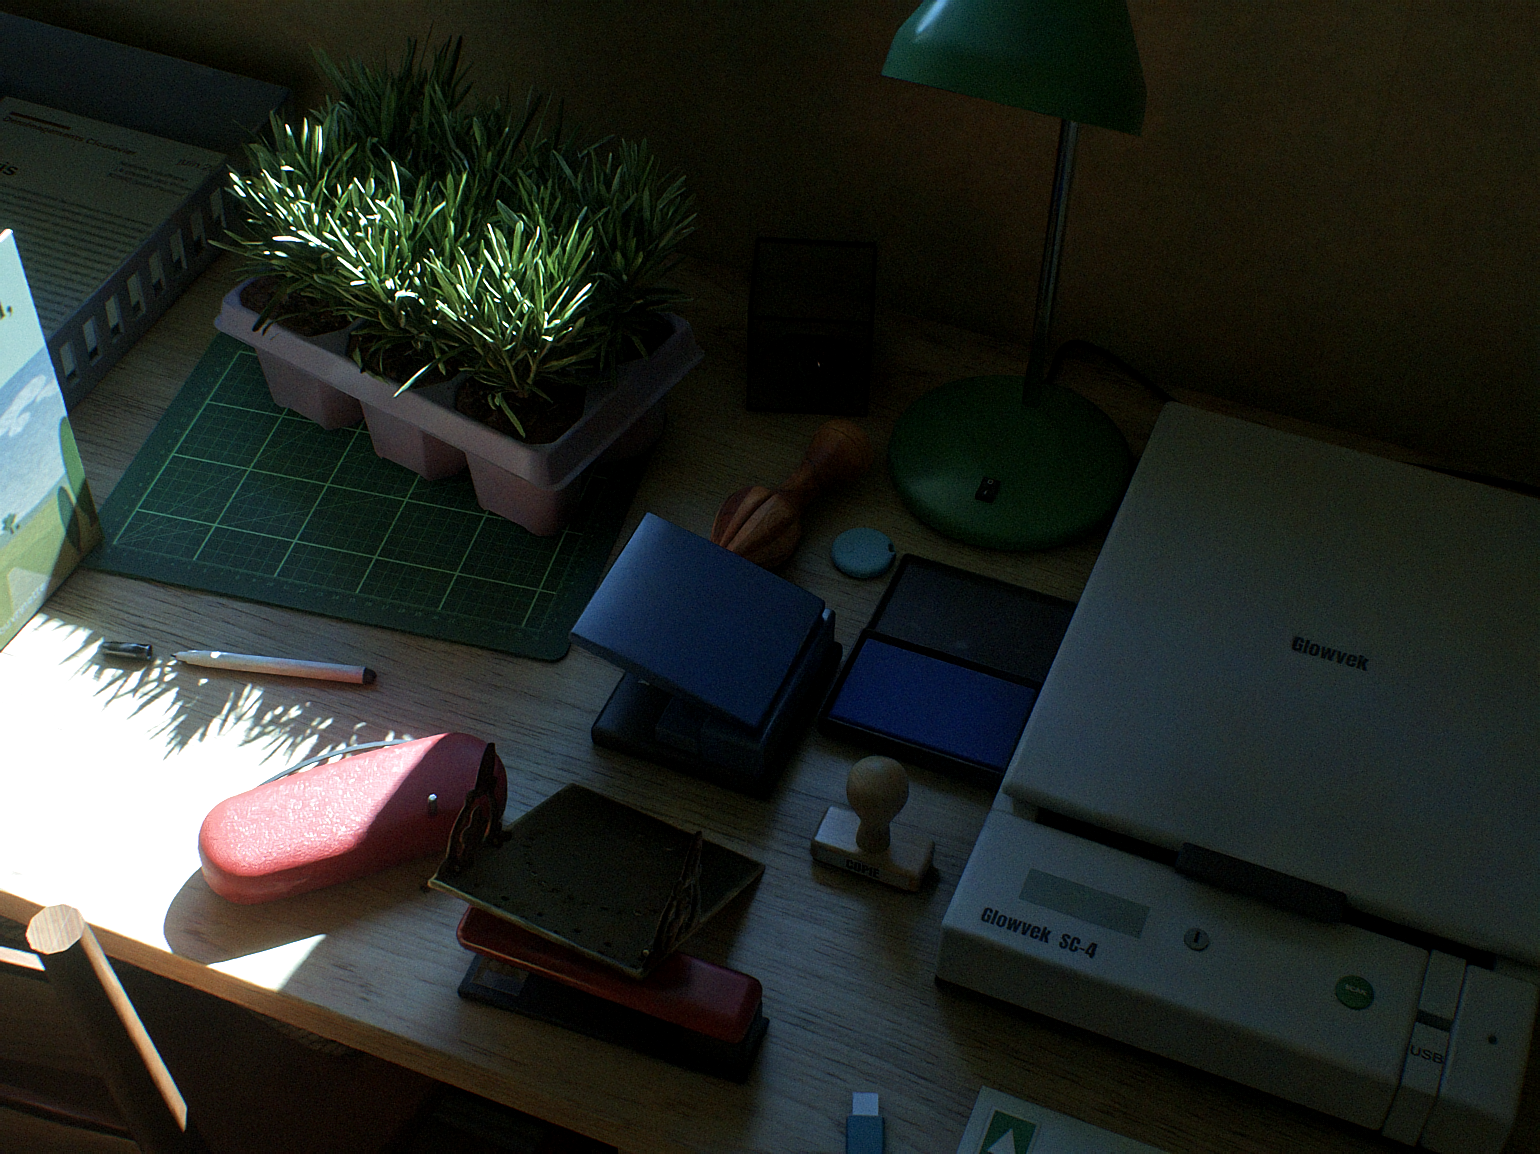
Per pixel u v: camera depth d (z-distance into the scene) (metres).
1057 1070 1.072
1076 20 1.015
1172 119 1.318
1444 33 1.218
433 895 1.136
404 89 1.312
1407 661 1.168
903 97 1.380
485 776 1.070
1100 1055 1.078
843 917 1.131
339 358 1.293
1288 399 1.423
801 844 1.163
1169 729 1.132
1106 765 1.115
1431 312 1.339
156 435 1.368
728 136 1.453
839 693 1.219
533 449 1.241
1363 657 1.169
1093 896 1.074
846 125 1.411
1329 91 1.267
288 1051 1.417
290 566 1.293
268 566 1.292
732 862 1.144
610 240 1.271
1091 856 1.091
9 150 1.558
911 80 1.030
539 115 1.503
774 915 1.131
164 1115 1.078
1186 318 1.411
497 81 1.497
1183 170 1.338
